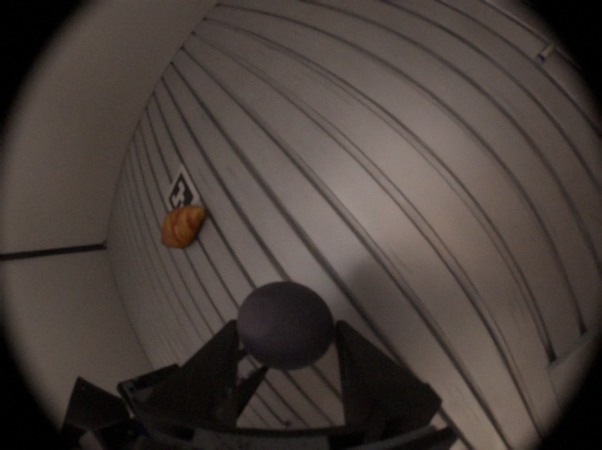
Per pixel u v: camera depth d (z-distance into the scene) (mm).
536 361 114
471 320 163
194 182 348
